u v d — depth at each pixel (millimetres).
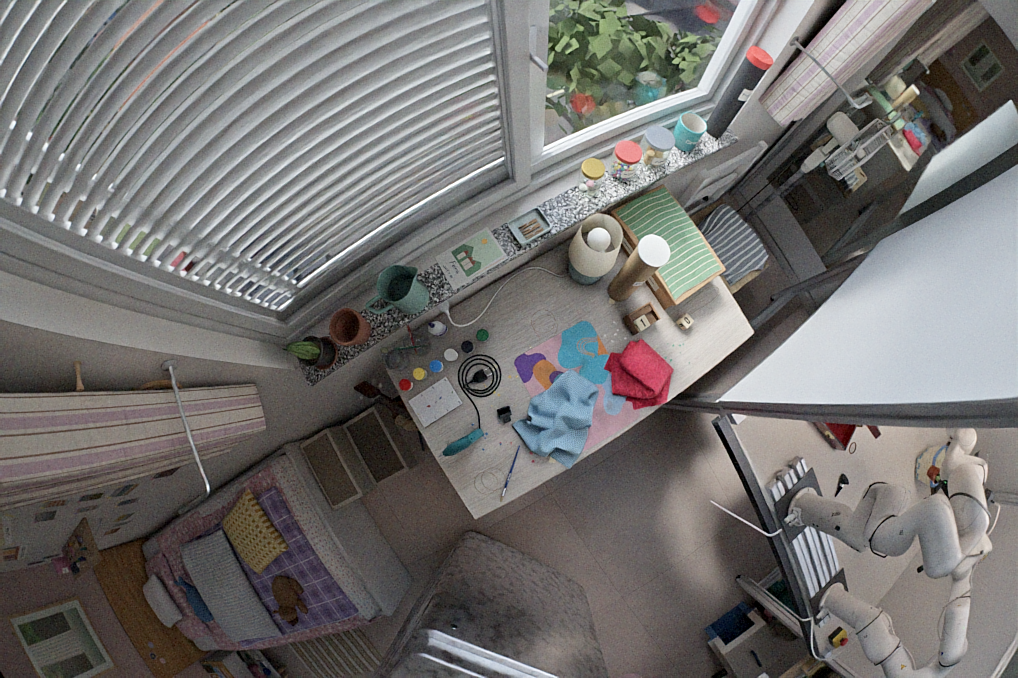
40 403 143
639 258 754
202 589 973
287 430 1234
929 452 735
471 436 915
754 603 1468
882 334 474
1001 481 417
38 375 164
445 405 1022
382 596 1268
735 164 1048
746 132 1044
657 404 1001
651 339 1052
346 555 1272
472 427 1020
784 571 783
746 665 1143
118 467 277
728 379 1743
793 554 769
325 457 1427
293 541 1166
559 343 1055
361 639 1497
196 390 491
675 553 1585
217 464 1032
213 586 992
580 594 1429
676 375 1032
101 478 258
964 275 316
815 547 749
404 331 1050
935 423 236
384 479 1553
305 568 1148
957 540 202
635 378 993
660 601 1532
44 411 147
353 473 1442
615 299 1061
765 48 602
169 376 442
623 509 1644
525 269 1094
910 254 615
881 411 339
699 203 1783
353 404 1509
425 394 1029
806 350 727
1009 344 142
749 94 684
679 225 998
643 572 1573
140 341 342
